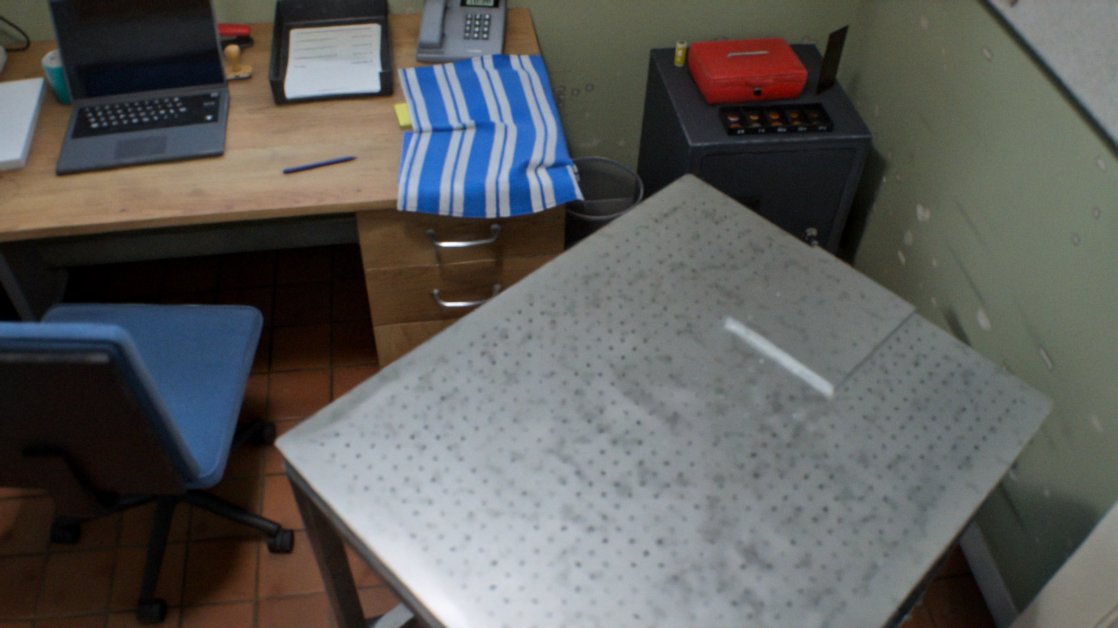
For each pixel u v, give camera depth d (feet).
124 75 6.252
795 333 4.840
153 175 5.876
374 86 6.576
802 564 3.987
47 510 6.897
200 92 6.423
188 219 5.656
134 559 6.668
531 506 4.134
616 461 4.313
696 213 5.512
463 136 6.204
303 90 6.517
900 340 4.895
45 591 6.450
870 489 4.258
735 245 5.338
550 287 5.051
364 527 4.025
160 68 6.285
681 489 4.224
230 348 6.095
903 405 4.599
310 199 5.765
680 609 3.828
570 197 5.931
